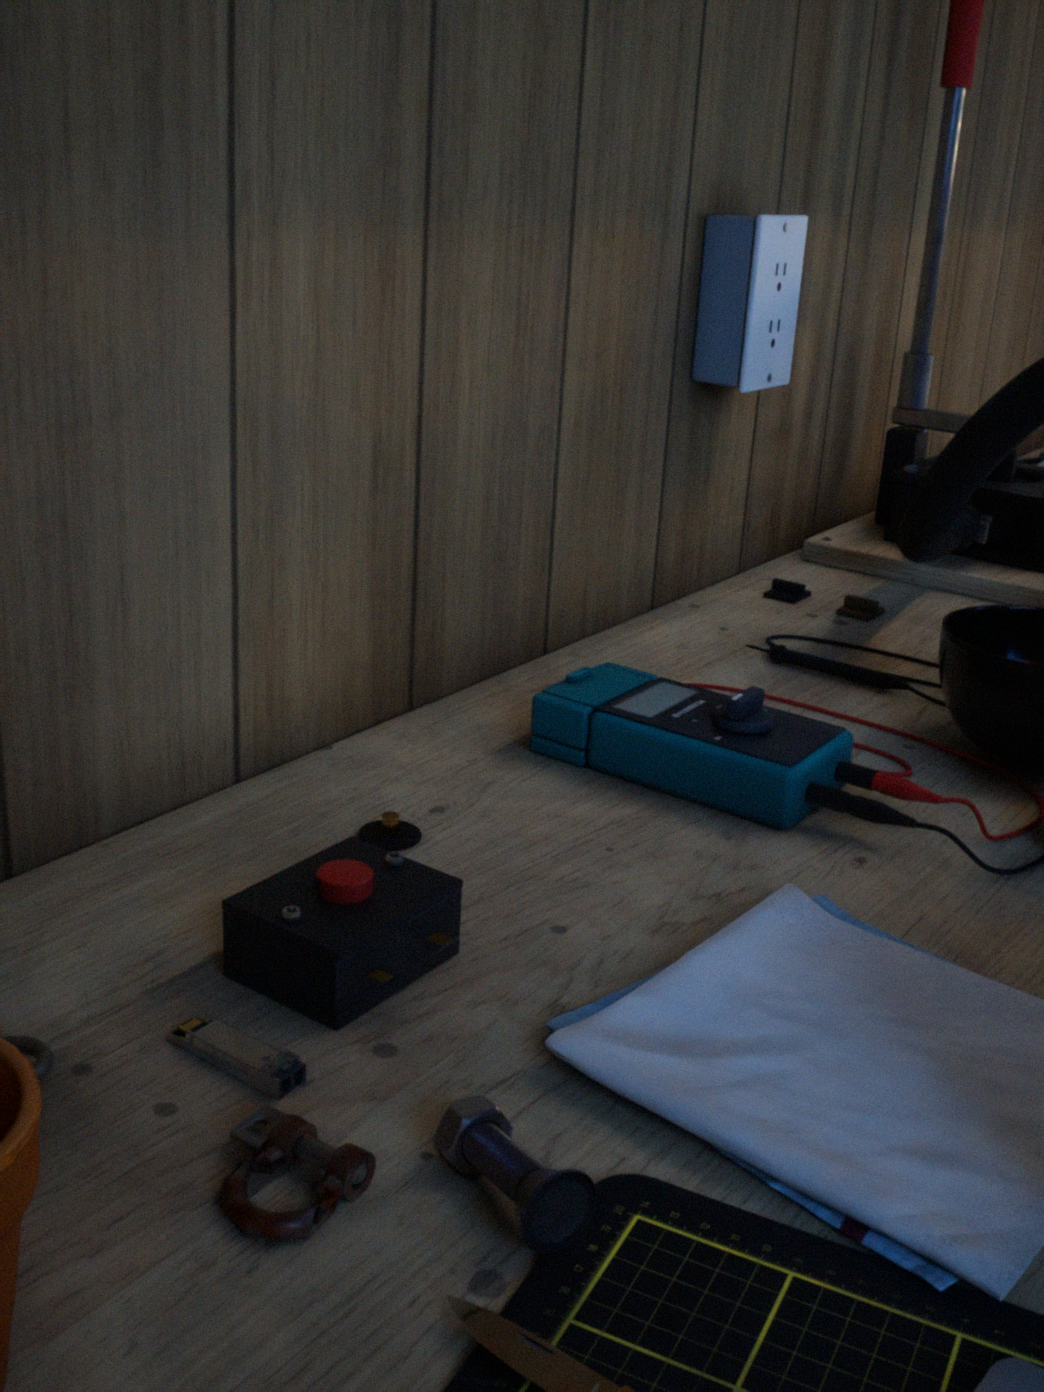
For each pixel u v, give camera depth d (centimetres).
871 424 133.8
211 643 70.5
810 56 106.5
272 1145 45.9
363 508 77.4
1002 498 115.9
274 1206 44.6
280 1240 43.1
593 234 88.9
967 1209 44.9
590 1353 39.5
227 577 70.3
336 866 57.0
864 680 92.7
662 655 96.6
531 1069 52.2
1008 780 79.8
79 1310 40.1
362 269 72.7
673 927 62.5
